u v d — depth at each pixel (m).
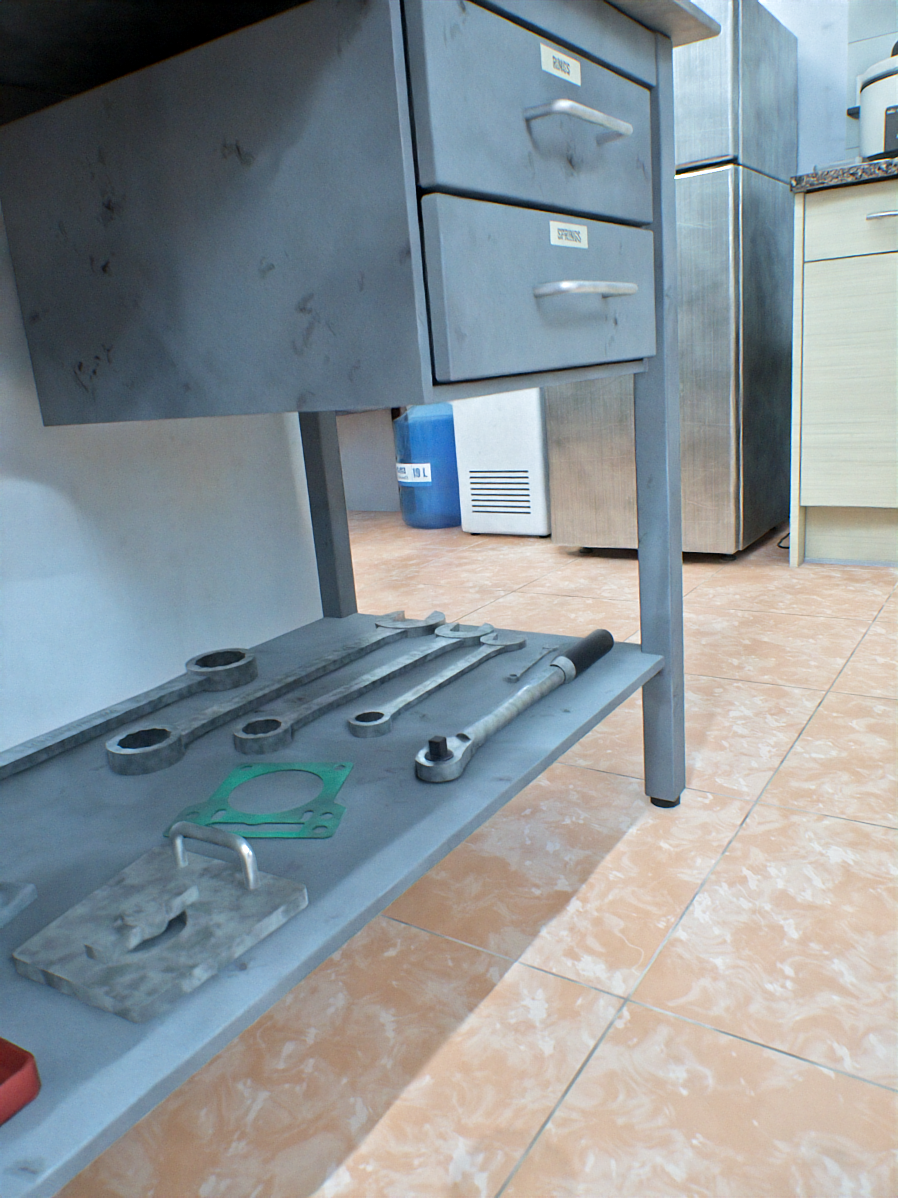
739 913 0.894
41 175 0.806
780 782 1.146
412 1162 0.647
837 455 2.048
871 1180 0.601
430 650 1.109
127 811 0.782
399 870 0.654
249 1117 0.699
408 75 0.608
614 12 0.803
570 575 2.287
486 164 0.652
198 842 0.719
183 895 0.609
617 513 2.327
